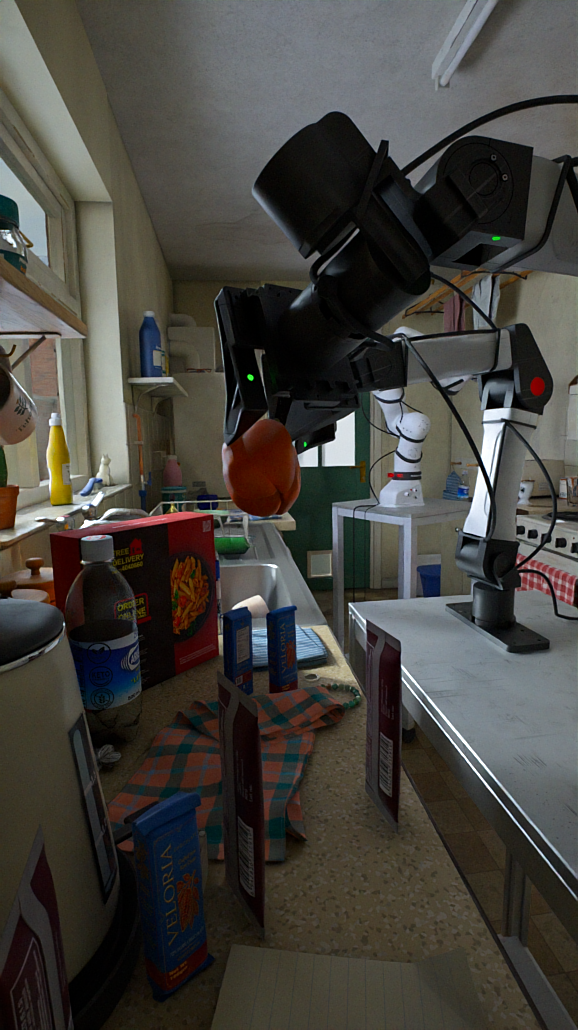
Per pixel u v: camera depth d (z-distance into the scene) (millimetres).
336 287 338
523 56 1580
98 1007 276
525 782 457
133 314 2127
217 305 412
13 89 1180
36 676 270
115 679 535
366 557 4248
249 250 3236
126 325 1969
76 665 532
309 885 372
